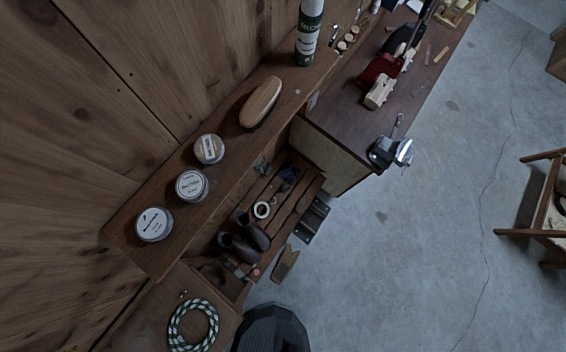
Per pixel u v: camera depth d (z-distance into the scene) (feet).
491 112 8.072
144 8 1.042
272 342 4.762
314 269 6.058
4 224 1.073
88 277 1.876
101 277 2.042
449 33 4.929
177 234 1.679
